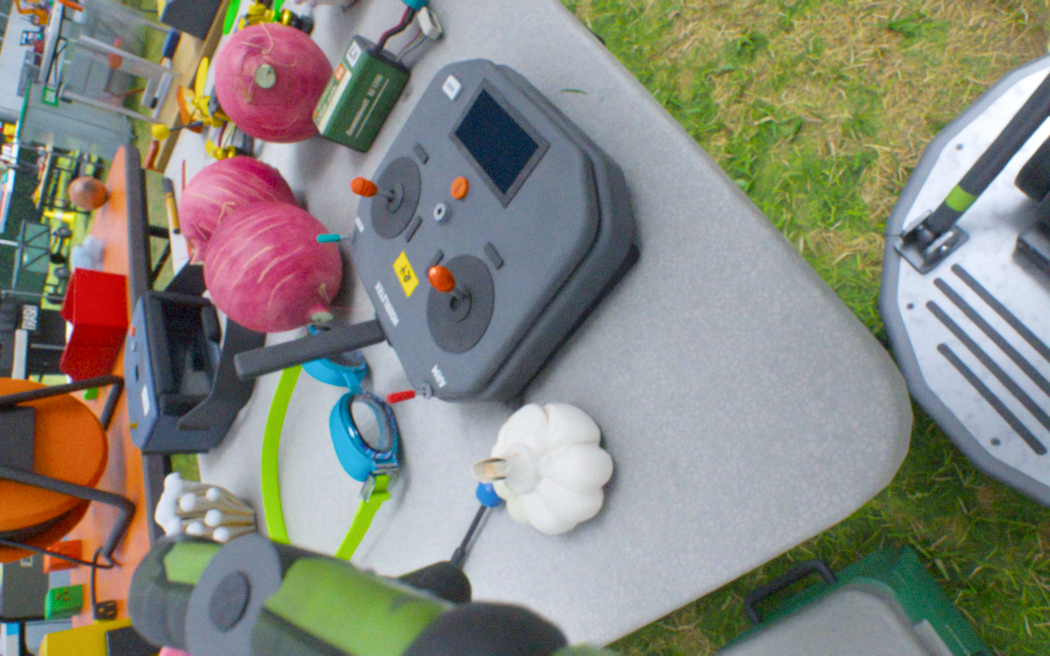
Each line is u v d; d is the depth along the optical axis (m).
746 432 0.214
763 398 0.211
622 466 0.249
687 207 0.242
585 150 0.244
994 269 0.541
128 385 0.563
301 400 0.455
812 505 0.195
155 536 0.711
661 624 0.996
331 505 0.407
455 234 0.276
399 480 0.355
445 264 0.277
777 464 0.205
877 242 0.836
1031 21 0.725
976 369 0.543
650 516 0.237
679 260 0.242
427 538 0.331
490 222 0.260
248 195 0.428
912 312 0.587
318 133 0.493
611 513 0.250
